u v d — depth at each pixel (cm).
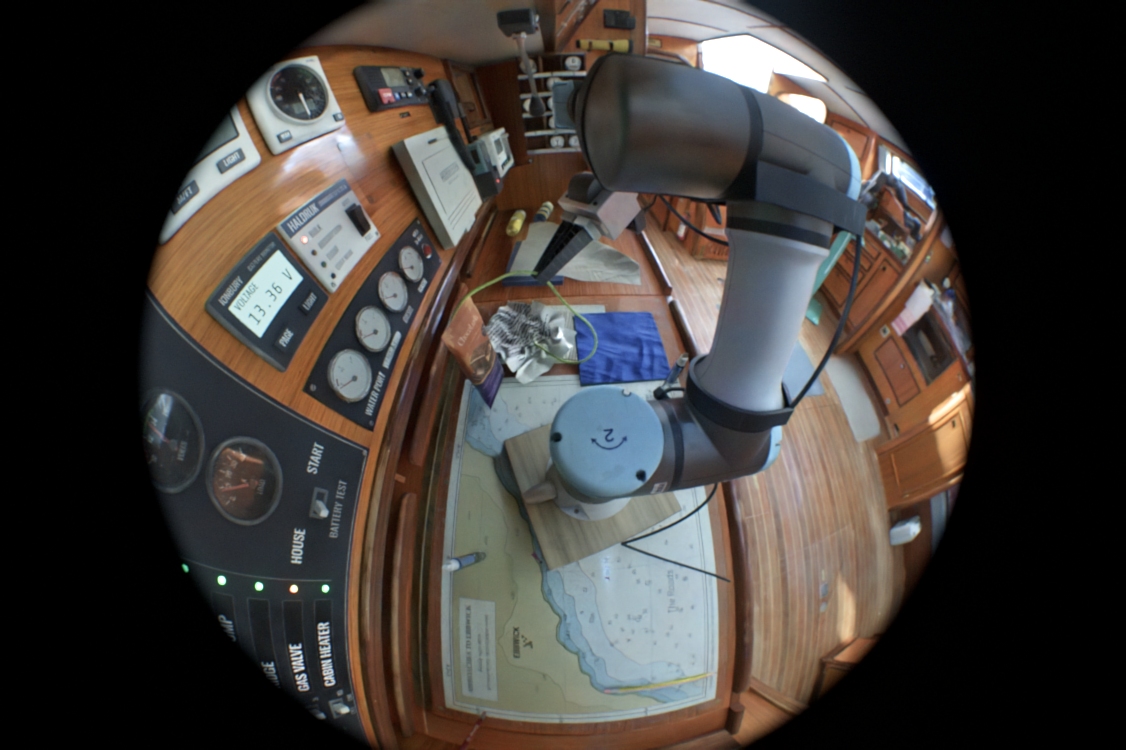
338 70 9.3
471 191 42.1
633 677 19.7
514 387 46.7
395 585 26.0
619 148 8.1
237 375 9.0
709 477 18.6
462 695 18.1
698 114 6.3
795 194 7.6
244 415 9.3
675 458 18.1
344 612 11.8
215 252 6.3
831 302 166.9
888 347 100.2
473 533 33.2
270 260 10.7
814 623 52.2
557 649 23.3
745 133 6.4
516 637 24.4
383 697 8.8
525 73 44.6
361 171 18.8
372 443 21.6
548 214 82.1
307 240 13.9
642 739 11.8
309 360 15.5
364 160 18.8
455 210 36.1
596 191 27.1
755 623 64.4
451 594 27.9
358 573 15.4
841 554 68.9
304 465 13.5
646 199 264.6
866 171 74.6
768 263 11.2
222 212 5.9
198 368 6.0
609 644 23.3
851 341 125.6
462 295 60.5
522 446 38.7
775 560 79.9
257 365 10.8
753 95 5.4
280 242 11.2
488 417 43.7
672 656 20.8
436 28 13.5
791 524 87.6
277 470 10.9
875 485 82.3
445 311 59.8
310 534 12.2
